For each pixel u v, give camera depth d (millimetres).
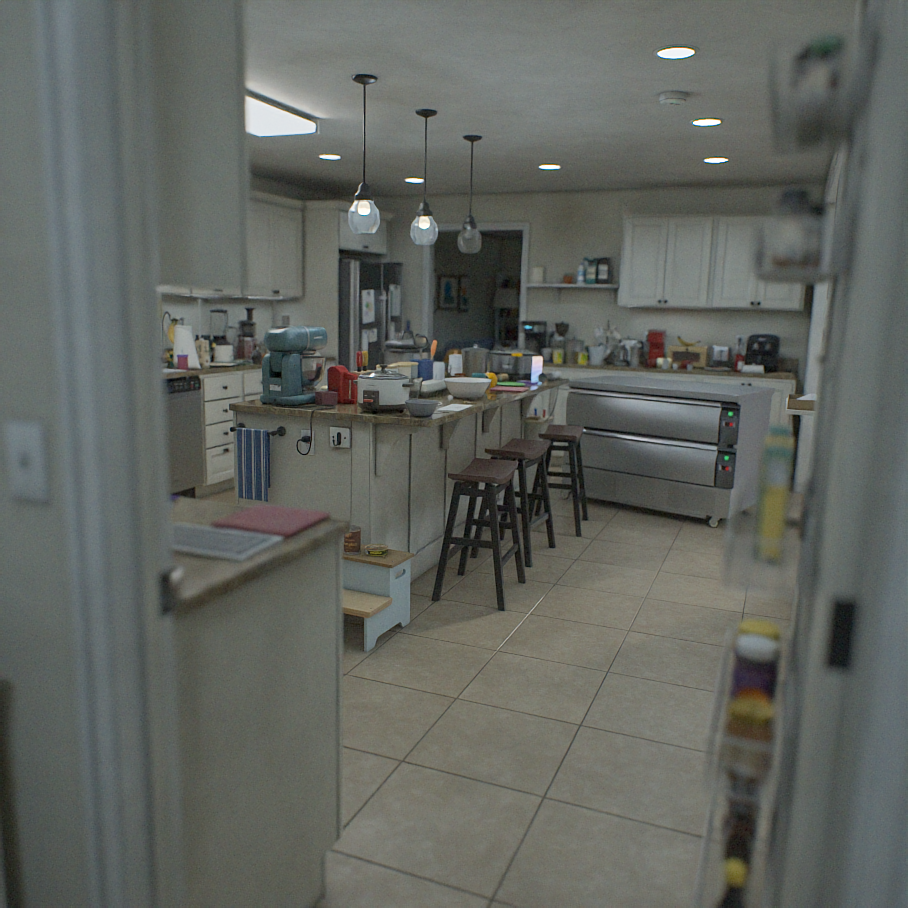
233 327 6832
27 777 1281
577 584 4225
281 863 1774
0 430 1180
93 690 1181
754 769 1232
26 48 1050
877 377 868
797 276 1235
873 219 846
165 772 1274
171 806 1312
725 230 6706
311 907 1919
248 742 1614
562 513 5663
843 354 1068
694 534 5216
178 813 1330
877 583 818
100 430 1107
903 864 788
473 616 3758
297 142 5504
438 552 4504
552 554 4724
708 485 5378
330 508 3800
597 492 5853
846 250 1090
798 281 1425
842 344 1107
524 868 2085
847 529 903
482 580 4250
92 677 1177
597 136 5073
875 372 868
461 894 1988
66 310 1081
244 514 1855
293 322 7377
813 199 6721
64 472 1123
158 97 1232
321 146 5626
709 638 3573
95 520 1125
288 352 3869
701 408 5318
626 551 4817
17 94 1068
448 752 2615
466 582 4214
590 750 2647
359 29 3183
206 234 1361
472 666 3240
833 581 918
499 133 5055
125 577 1171
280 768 1734
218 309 6463
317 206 7082
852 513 899
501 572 3825
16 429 1159
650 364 6949
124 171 1086
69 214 1056
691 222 6795
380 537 3859
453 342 10426
